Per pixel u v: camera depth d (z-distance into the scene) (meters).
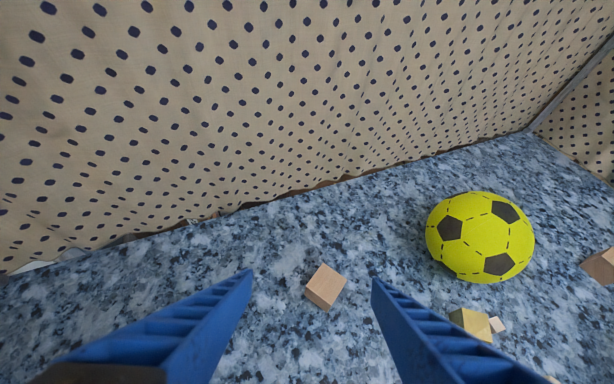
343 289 0.540
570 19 0.621
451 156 0.860
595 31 0.694
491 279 0.475
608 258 0.585
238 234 0.598
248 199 0.653
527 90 0.801
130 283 0.507
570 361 0.495
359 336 0.487
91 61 0.312
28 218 0.445
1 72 0.285
